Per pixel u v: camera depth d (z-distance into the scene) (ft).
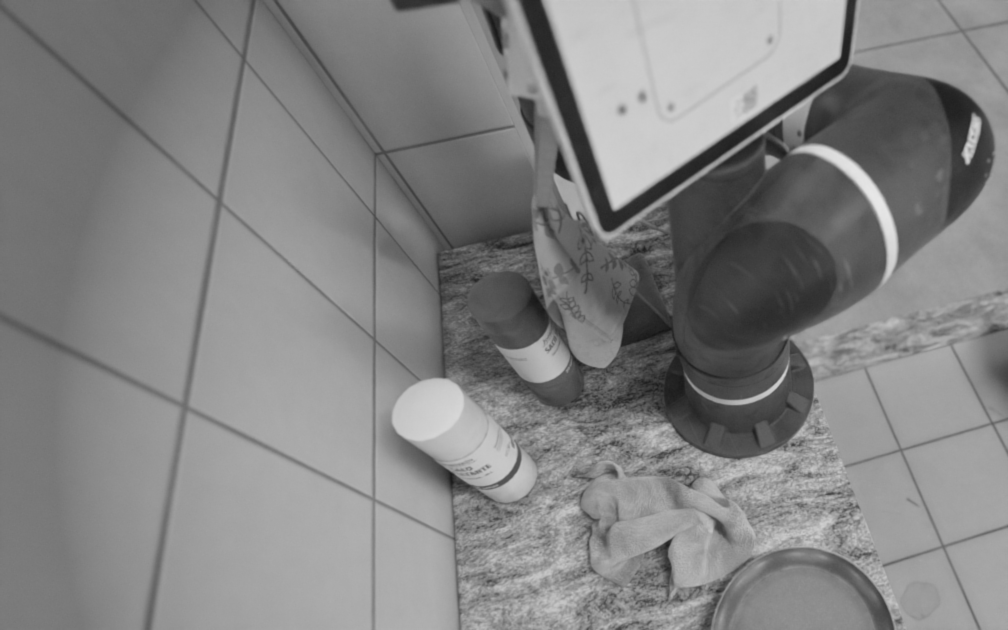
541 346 2.157
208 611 1.171
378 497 1.864
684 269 1.664
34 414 0.957
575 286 1.975
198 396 1.286
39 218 1.050
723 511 2.169
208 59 1.623
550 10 0.851
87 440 1.029
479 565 2.234
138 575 1.054
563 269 1.839
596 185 1.124
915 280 6.354
